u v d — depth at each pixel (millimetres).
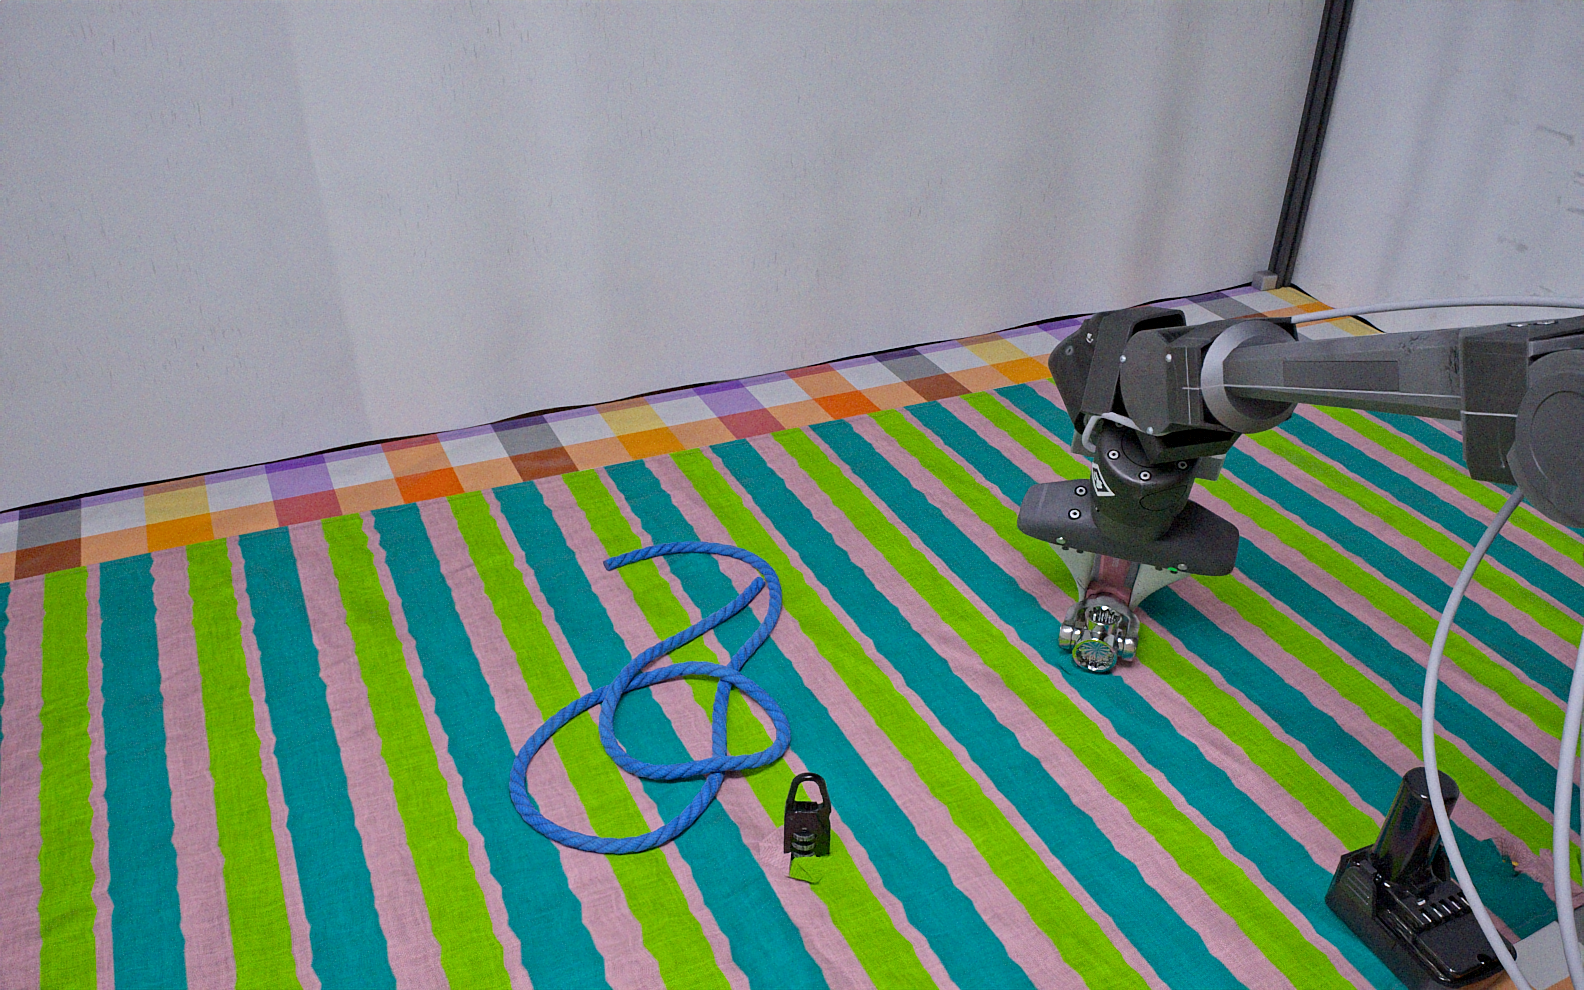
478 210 1055
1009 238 1281
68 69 884
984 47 1161
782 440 1131
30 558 967
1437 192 1242
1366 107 1295
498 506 1034
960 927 678
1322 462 1103
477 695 835
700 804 733
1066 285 1351
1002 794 761
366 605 918
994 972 654
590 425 1154
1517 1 1111
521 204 1072
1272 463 1101
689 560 969
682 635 876
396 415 1122
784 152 1136
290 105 960
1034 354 1288
